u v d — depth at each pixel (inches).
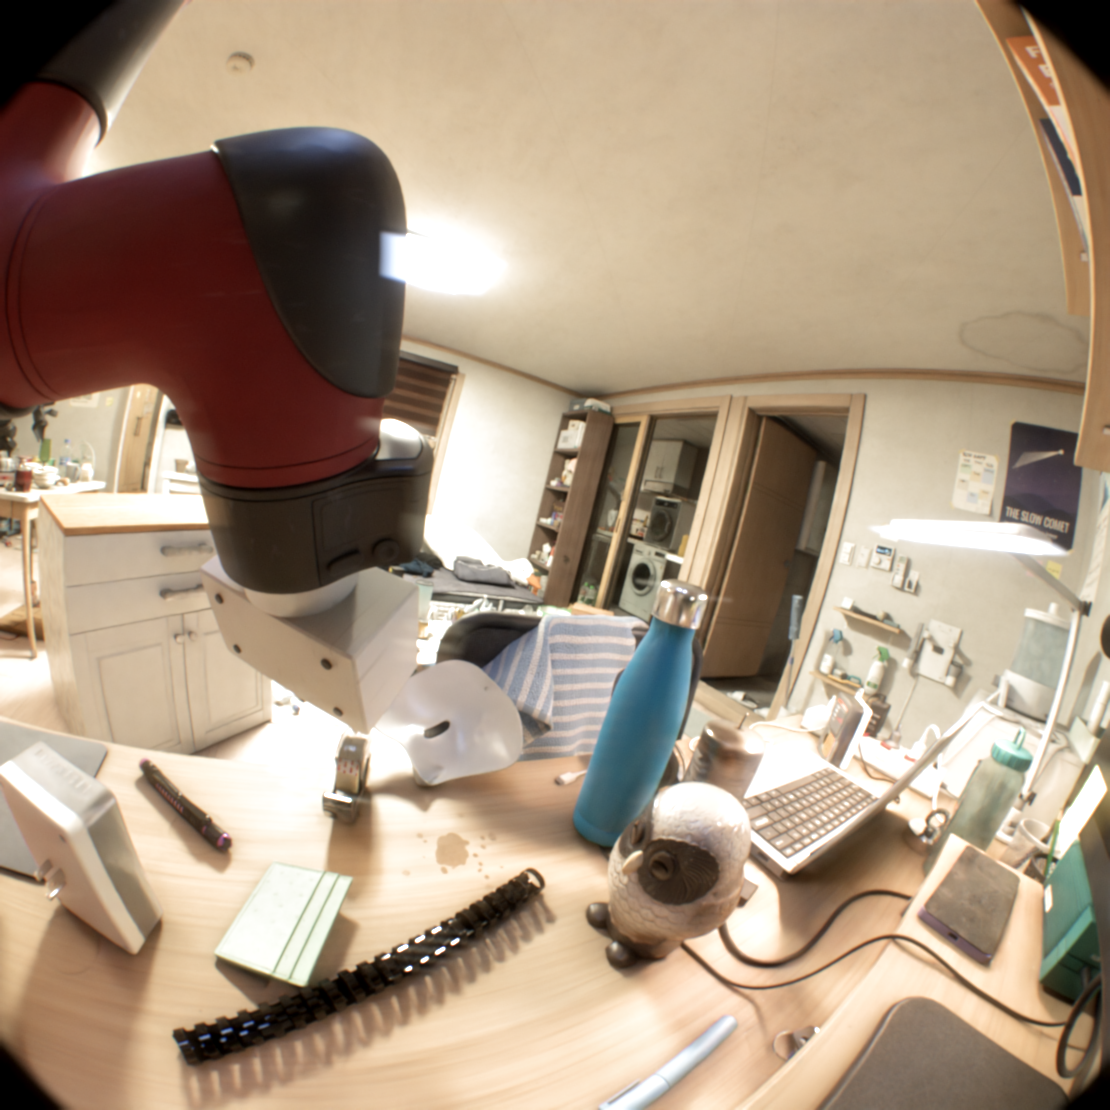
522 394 162.43
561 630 21.49
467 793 16.13
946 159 18.26
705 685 114.25
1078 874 4.22
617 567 154.67
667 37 18.25
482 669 20.37
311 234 3.22
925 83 11.03
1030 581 45.25
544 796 17.22
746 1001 7.85
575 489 159.24
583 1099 4.84
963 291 36.25
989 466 52.58
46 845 3.30
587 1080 5.39
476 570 138.99
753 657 130.72
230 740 46.67
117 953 3.75
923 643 62.40
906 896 11.56
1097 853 2.63
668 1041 6.63
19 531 67.15
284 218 2.91
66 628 23.84
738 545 113.58
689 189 42.71
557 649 21.52
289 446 4.76
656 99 27.64
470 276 84.26
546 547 180.84
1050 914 4.37
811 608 85.06
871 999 4.60
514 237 65.34
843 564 80.11
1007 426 48.64
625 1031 6.95
